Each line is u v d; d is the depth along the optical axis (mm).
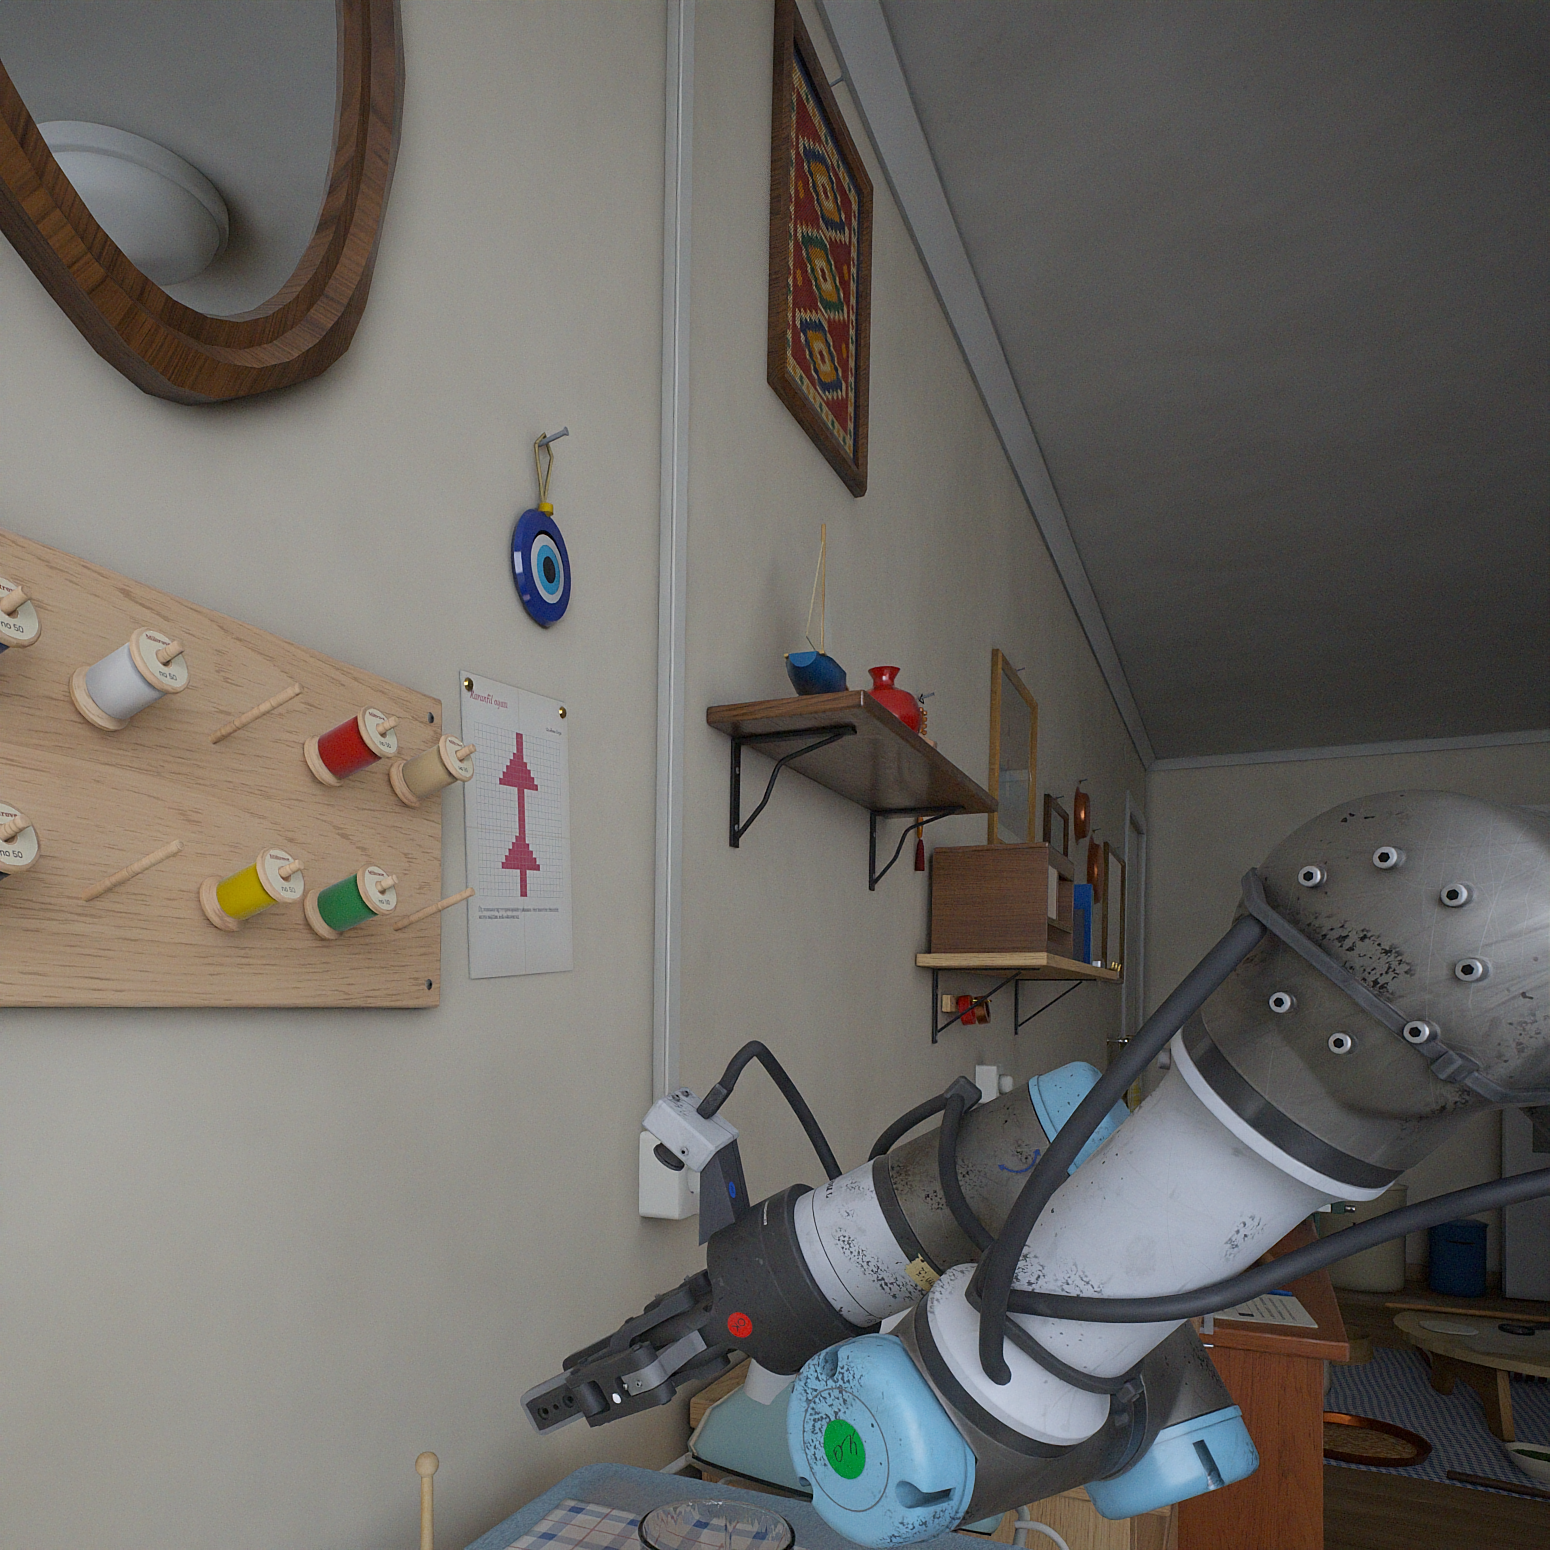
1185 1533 1841
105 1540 595
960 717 2311
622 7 1054
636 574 1091
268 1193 689
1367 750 5750
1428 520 3153
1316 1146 305
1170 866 6130
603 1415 560
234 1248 666
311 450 715
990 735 2568
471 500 860
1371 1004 281
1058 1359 366
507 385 900
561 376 970
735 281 1287
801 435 1479
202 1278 647
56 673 548
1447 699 4938
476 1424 879
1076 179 1870
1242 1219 327
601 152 1024
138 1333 611
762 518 1368
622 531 1066
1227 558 3406
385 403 775
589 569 1014
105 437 588
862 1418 392
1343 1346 1735
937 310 2084
